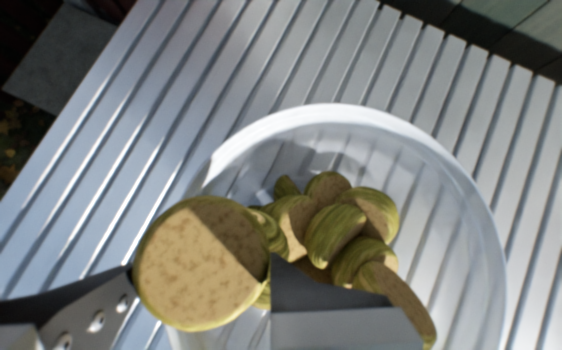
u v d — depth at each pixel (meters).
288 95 0.353
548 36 0.422
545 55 0.452
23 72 1.000
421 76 0.369
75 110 0.335
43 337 0.066
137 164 0.328
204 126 0.349
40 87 0.994
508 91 0.372
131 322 0.309
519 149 0.358
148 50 0.353
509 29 0.438
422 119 0.358
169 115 0.340
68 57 1.019
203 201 0.114
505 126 0.363
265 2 0.375
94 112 0.336
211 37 0.361
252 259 0.115
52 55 1.017
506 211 0.343
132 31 0.357
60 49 1.023
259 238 0.117
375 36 0.375
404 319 0.066
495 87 0.372
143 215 0.318
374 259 0.192
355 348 0.059
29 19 1.097
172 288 0.104
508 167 0.354
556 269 0.341
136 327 0.297
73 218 0.313
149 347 0.306
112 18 1.086
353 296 0.078
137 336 0.296
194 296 0.106
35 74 1.001
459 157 0.352
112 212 0.317
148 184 0.324
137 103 0.340
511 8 0.407
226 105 0.346
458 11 0.447
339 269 0.196
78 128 0.336
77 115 0.334
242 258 0.114
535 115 0.368
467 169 0.350
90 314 0.084
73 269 0.304
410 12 0.486
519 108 0.368
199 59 0.355
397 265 0.208
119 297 0.100
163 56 0.353
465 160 0.351
